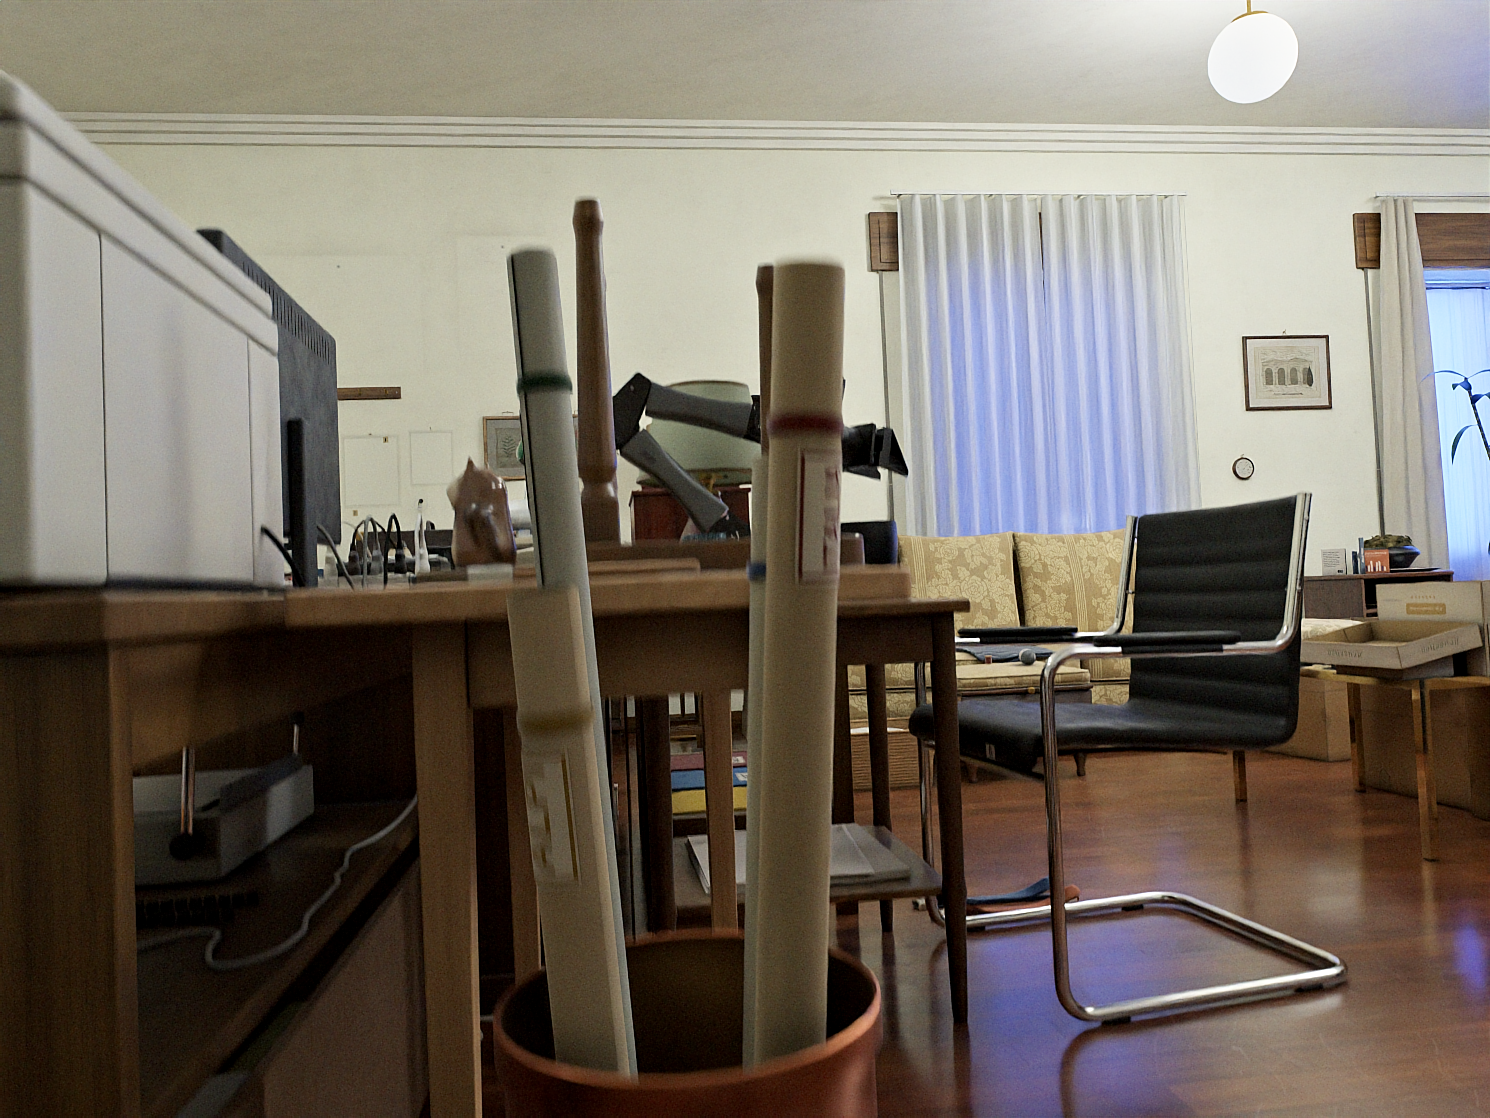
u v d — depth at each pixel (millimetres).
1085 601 4856
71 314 613
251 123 5308
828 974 658
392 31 4580
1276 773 3650
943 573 4828
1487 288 6545
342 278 5397
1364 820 2924
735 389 1960
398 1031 1242
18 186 572
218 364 843
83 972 563
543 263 674
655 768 1644
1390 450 5968
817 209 5714
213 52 4688
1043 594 4859
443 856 820
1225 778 3601
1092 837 2864
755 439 1769
